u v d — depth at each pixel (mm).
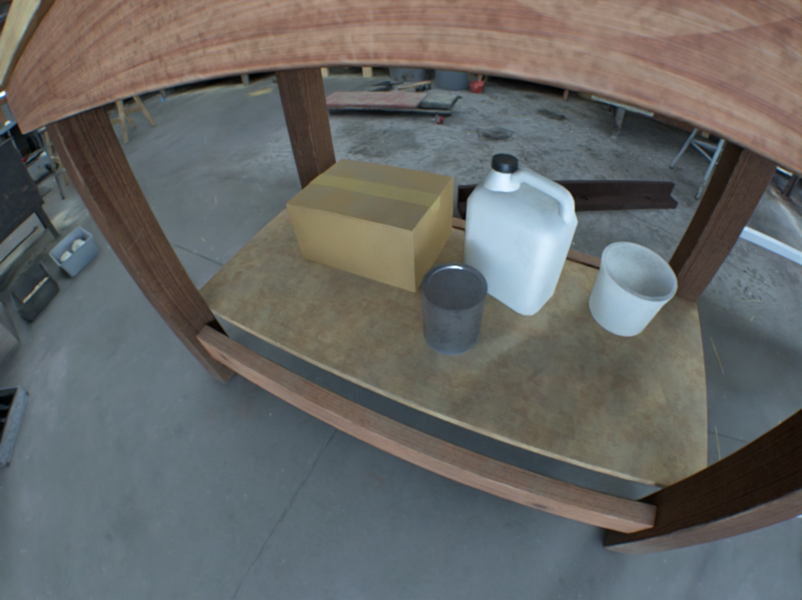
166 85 111
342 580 527
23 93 183
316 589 511
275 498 634
